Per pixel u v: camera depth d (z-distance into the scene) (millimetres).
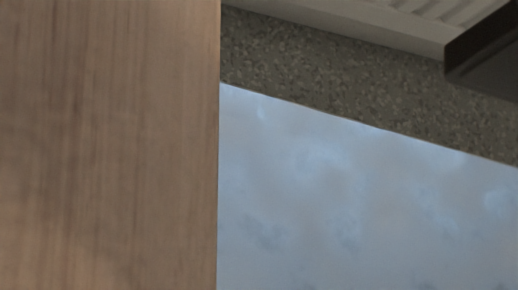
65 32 471
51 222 442
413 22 1493
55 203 445
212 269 465
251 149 616
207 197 475
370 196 640
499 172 686
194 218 469
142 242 456
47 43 466
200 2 504
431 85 1747
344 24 1674
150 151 470
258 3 1626
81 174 454
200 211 471
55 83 462
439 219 655
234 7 1636
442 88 1754
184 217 467
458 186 669
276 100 633
